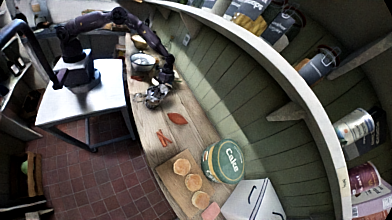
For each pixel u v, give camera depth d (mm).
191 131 480
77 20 121
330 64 81
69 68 202
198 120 549
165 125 425
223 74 458
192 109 577
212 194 313
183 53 666
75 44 190
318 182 146
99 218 342
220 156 340
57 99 216
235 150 399
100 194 492
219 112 529
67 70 196
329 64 83
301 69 143
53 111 187
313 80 125
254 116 373
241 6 130
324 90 143
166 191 265
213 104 552
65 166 400
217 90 508
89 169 557
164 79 446
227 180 288
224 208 282
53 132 201
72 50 186
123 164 796
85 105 311
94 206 387
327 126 65
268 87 302
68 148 502
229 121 487
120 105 427
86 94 335
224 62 431
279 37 159
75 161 498
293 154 247
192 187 268
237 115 442
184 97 603
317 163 165
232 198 322
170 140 385
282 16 123
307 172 192
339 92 102
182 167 294
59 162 371
